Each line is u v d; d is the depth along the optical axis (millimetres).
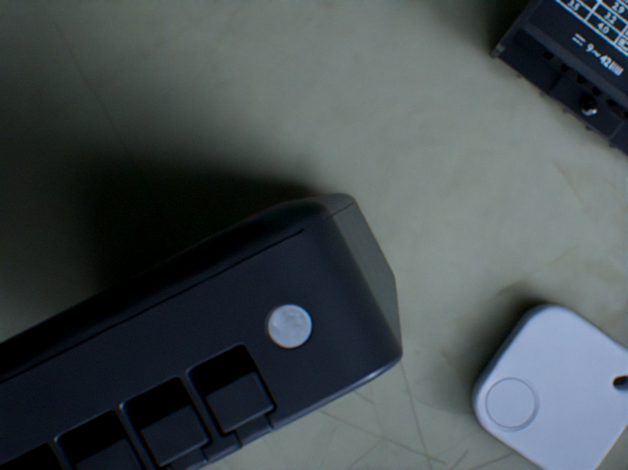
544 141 321
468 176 319
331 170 317
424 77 318
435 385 319
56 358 161
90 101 312
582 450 313
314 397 163
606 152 322
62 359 161
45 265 312
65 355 161
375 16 317
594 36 292
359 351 164
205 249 164
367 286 169
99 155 312
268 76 315
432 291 319
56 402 161
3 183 311
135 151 313
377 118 317
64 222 312
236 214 315
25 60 311
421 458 319
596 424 314
